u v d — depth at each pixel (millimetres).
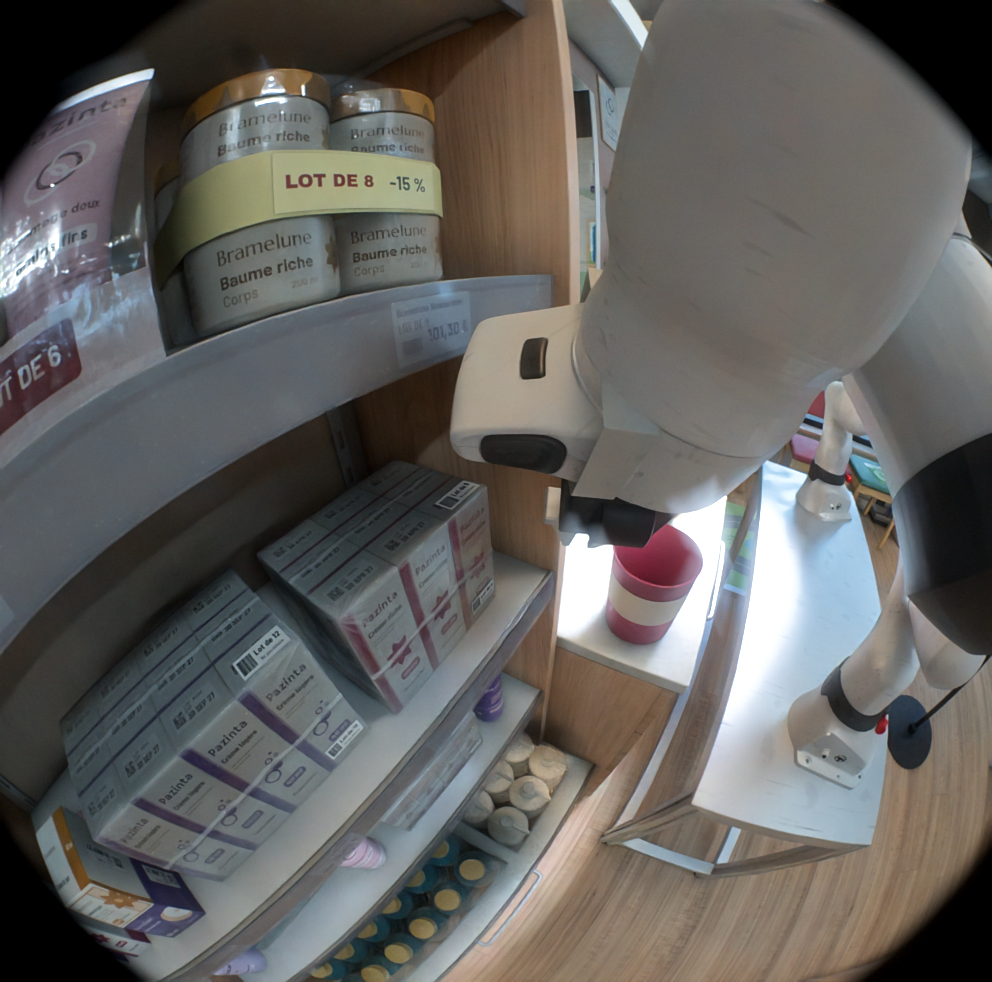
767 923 366
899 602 271
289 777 176
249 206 92
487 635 326
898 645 261
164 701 127
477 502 284
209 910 81
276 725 164
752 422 83
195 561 293
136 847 61
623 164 56
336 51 116
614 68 571
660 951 418
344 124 112
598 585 549
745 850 647
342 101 102
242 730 143
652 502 132
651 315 78
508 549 408
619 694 479
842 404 682
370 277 168
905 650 251
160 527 252
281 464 365
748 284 51
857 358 53
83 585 178
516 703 533
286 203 101
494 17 101
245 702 144
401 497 282
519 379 128
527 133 171
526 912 614
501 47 124
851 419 650
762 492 969
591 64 549
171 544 266
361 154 115
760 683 500
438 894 346
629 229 65
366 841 296
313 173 103
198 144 63
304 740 186
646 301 76
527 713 516
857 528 792
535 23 99
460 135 190
